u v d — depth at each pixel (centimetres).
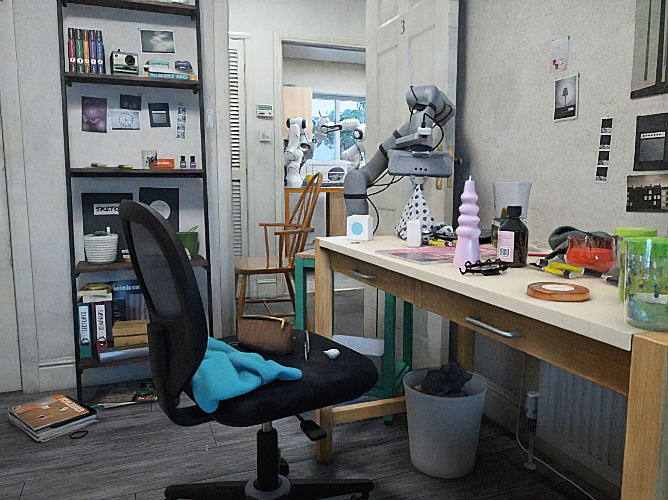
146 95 236.3
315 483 141.2
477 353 216.5
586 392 147.0
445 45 205.5
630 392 63.0
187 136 244.7
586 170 160.8
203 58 243.2
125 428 199.4
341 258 157.4
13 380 230.6
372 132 270.6
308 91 613.5
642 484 62.0
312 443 188.2
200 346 104.9
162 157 241.8
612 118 150.9
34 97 220.7
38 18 217.9
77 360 216.4
